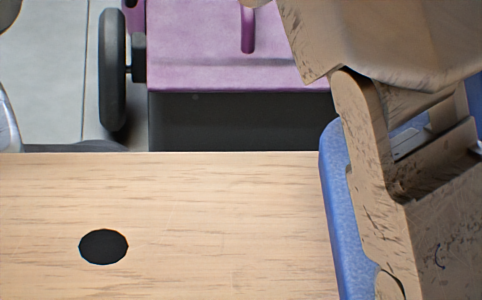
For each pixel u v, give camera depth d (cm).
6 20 65.4
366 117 27.4
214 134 163.4
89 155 52.6
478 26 26.9
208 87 158.9
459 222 28.5
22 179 51.3
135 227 49.5
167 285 47.2
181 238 49.1
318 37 27.3
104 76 188.1
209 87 158.9
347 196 49.1
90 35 218.2
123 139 197.9
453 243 28.6
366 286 45.6
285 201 51.0
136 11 205.6
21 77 208.6
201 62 162.6
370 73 26.7
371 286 45.6
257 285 47.4
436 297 28.8
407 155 28.1
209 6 172.2
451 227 28.5
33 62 211.7
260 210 50.5
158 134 163.1
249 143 164.5
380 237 29.1
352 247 47.0
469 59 26.9
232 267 48.1
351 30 26.4
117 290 46.9
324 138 51.8
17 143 72.0
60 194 50.7
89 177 51.5
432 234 28.2
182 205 50.5
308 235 49.6
